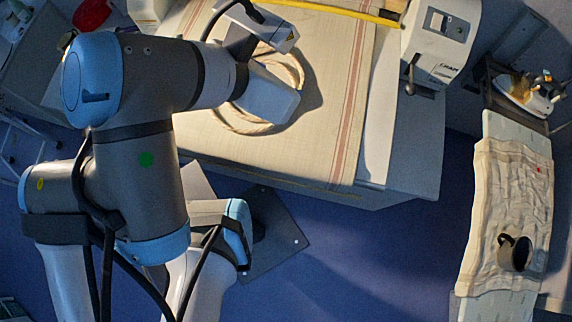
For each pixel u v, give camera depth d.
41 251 0.151
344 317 1.278
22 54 0.861
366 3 0.594
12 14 0.788
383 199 0.940
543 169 0.562
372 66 0.609
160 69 0.155
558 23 0.444
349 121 0.577
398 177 0.647
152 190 0.158
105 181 0.148
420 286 1.290
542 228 0.521
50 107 0.773
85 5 0.760
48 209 0.154
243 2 0.182
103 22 0.851
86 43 0.110
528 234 0.523
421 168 0.650
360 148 0.559
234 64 0.228
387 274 1.322
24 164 1.609
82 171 0.159
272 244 1.382
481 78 0.788
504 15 0.574
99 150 0.144
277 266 1.365
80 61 0.112
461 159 1.448
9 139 1.700
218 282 0.278
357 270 1.339
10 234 1.456
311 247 1.381
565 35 0.460
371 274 1.328
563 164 1.013
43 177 0.158
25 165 1.606
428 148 0.661
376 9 0.631
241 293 1.336
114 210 0.148
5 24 0.924
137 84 0.142
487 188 0.564
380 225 1.389
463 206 1.381
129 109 0.142
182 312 0.209
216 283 0.275
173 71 0.166
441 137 0.666
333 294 1.314
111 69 0.123
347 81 0.600
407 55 0.593
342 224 1.402
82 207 0.143
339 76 0.604
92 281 0.142
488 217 0.547
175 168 0.177
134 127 0.146
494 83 0.626
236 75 0.239
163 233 0.165
